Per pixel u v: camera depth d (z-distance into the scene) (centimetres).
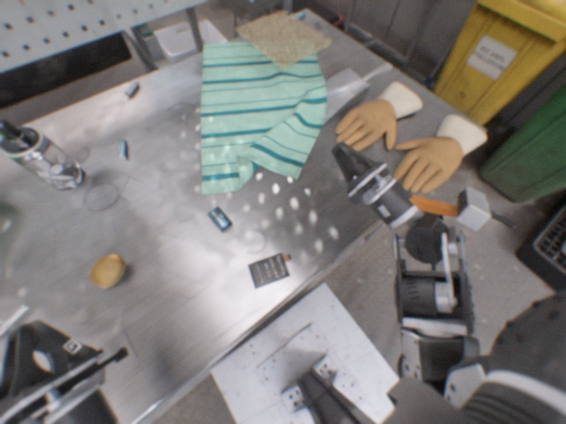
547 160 129.4
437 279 37.5
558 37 98.8
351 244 49.9
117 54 88.9
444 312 36.9
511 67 118.1
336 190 54.4
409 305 35.3
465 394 25.4
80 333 41.0
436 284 35.1
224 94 66.5
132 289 44.3
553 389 14.2
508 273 139.2
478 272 139.0
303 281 45.7
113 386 38.0
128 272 45.6
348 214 51.9
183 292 44.3
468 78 135.8
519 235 149.6
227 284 45.1
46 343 27.9
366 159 40.3
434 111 66.0
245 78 69.6
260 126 61.9
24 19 47.7
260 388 73.8
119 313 42.5
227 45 76.0
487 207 30.7
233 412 71.1
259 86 68.3
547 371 14.9
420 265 139.9
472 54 127.7
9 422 22.0
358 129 62.5
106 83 198.5
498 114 179.8
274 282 45.5
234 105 64.8
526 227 152.1
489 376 17.8
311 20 83.5
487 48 121.4
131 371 38.9
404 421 17.5
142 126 61.1
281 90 67.0
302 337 80.0
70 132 59.6
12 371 25.2
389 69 66.7
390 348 121.4
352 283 134.6
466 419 14.3
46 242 47.6
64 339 29.0
